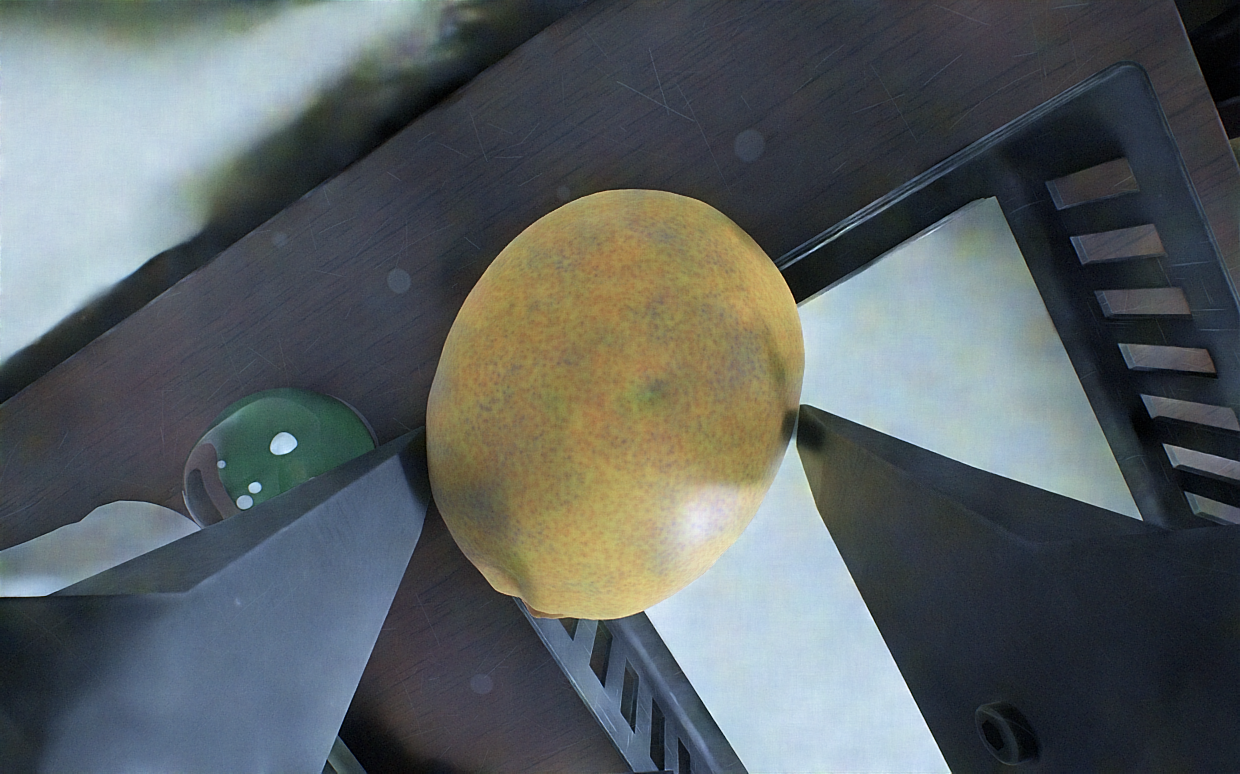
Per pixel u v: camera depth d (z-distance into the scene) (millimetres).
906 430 229
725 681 253
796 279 229
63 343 274
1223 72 374
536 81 222
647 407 81
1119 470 229
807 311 222
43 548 211
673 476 83
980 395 225
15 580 194
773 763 260
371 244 236
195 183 217
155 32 149
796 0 213
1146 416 222
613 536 84
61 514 265
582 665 208
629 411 80
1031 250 223
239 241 239
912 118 219
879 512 83
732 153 224
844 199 226
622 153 226
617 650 243
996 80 216
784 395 96
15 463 261
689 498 85
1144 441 230
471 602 266
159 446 257
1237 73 347
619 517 83
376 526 90
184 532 253
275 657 68
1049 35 212
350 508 83
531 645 269
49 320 248
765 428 92
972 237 214
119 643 50
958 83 217
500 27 233
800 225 228
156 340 248
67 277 227
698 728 269
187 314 245
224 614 61
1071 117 182
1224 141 217
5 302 219
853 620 246
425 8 198
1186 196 162
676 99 221
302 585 73
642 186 228
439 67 236
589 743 278
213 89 178
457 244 235
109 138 173
